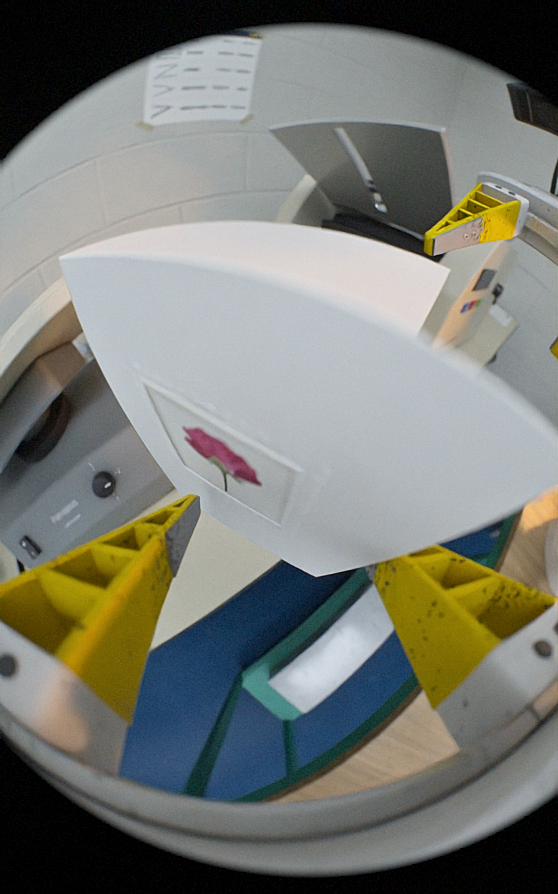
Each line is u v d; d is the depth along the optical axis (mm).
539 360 854
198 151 261
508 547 256
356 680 785
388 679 789
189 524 74
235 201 455
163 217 374
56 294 61
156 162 228
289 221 394
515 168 314
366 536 53
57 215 162
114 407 210
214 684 706
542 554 250
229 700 463
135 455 214
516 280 730
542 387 907
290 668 622
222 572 245
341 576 1025
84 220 230
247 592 942
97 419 200
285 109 226
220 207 447
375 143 144
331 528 59
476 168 455
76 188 146
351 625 718
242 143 295
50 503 158
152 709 557
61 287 62
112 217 279
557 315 650
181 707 606
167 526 58
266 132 287
